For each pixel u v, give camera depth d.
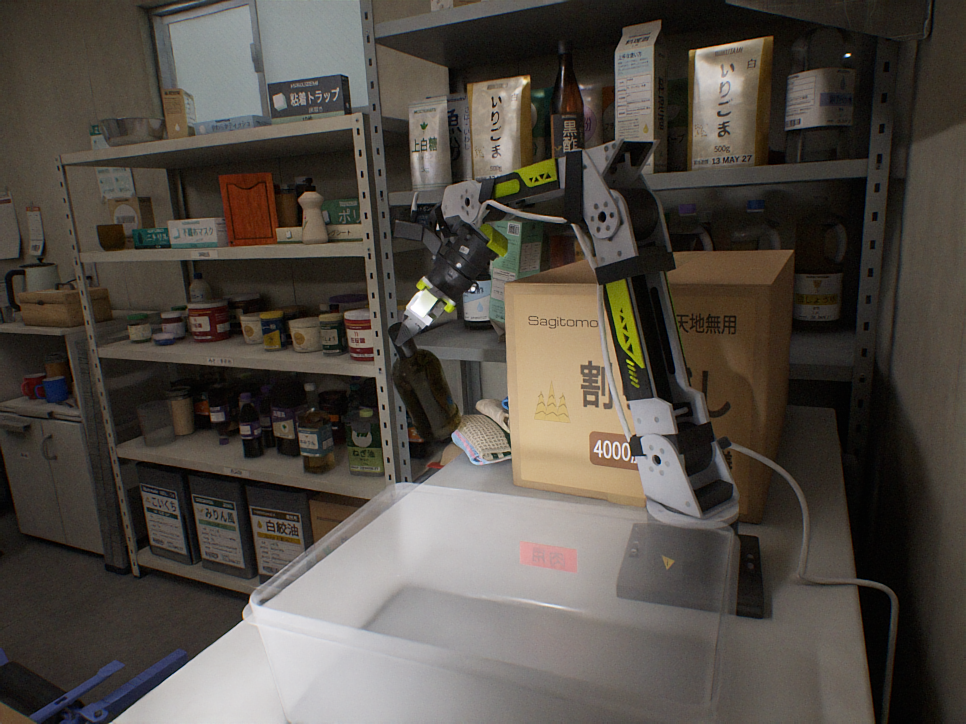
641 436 0.704
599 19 1.478
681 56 1.678
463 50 1.696
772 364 0.815
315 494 2.080
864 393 1.254
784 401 1.132
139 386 2.641
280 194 1.981
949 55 0.857
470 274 0.933
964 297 0.710
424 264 2.141
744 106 1.284
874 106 1.146
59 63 2.662
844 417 1.689
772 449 0.916
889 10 1.033
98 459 2.410
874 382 1.478
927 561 0.823
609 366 0.712
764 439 0.790
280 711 0.554
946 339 0.785
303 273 2.365
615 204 0.678
